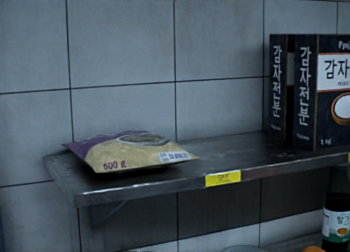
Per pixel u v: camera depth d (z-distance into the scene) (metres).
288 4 1.229
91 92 1.058
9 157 1.009
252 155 1.004
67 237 1.096
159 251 1.203
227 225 1.274
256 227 1.316
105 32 1.047
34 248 1.067
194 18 1.127
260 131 1.263
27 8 0.969
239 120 1.230
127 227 1.154
